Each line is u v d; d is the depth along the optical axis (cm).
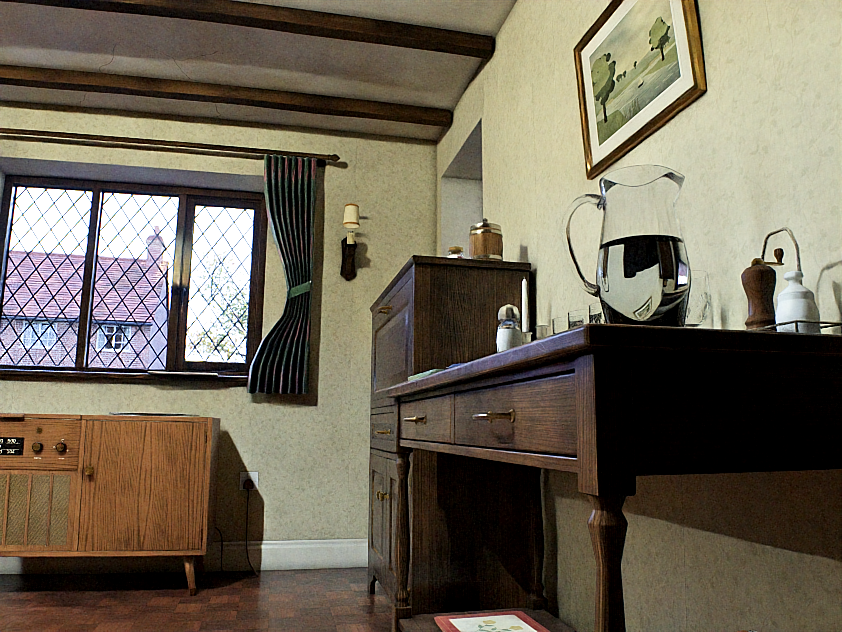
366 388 325.2
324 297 327.9
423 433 149.1
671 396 71.5
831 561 91.3
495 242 207.3
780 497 102.2
